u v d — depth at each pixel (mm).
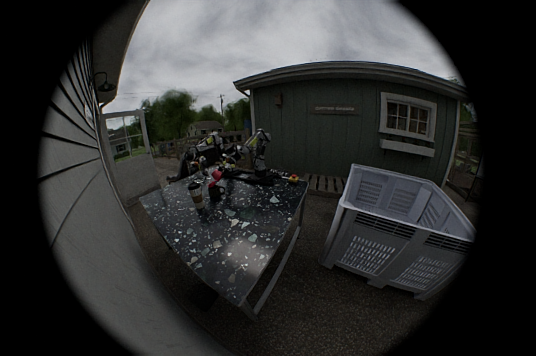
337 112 2087
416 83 918
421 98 1047
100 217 327
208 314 562
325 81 1975
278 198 831
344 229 704
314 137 2540
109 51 405
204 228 582
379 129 1770
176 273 859
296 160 2938
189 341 185
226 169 828
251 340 405
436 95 793
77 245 91
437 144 1100
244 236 535
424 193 792
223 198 865
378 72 1206
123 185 1742
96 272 109
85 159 331
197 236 527
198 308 594
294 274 894
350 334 319
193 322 409
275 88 2520
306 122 2489
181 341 161
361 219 627
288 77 2059
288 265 988
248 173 1324
